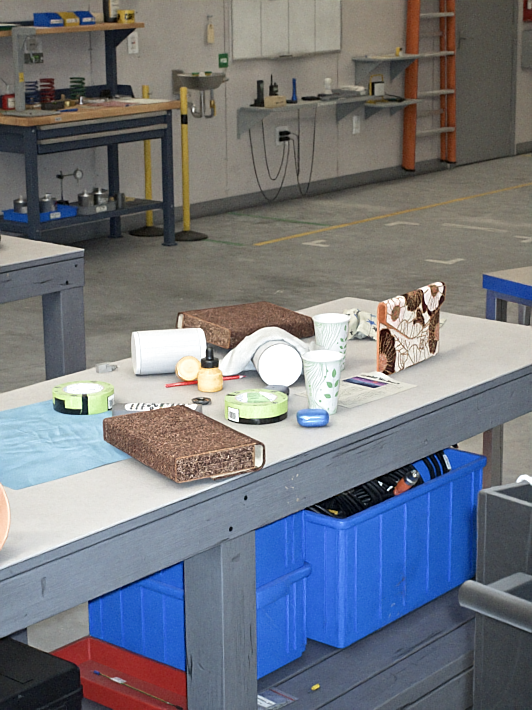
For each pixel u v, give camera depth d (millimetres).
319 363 2963
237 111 10702
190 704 2792
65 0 9387
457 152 12829
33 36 9235
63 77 9467
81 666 3297
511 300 4101
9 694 2807
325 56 11342
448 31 12318
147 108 9191
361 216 10538
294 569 3266
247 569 2728
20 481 2642
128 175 10008
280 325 3511
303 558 3278
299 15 11033
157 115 9282
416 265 8903
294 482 2790
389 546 3438
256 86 10818
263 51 10799
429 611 3560
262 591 3166
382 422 2970
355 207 10904
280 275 8673
